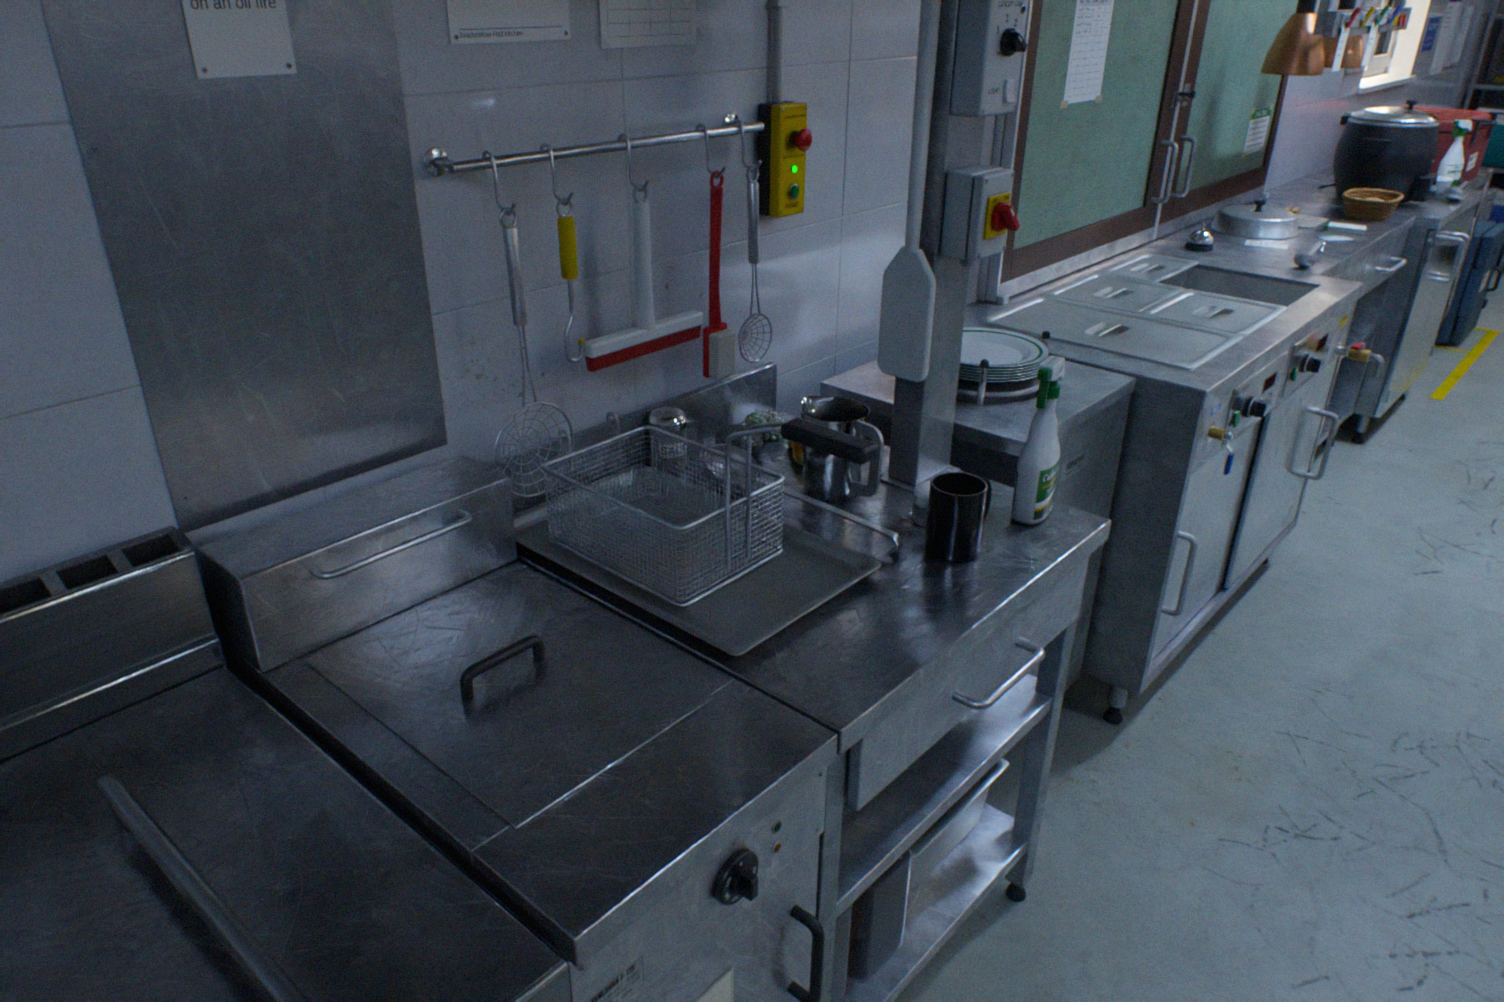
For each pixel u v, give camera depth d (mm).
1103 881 2161
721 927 1204
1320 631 3002
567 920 990
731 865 1150
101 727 1236
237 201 1292
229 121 1257
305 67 1304
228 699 1286
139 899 1008
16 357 1169
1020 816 2021
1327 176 4573
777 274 2115
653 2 1673
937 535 1594
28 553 1238
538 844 1076
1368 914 2090
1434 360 5174
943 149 1584
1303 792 2404
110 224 1196
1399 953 2007
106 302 1219
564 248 1567
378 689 1301
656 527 1680
